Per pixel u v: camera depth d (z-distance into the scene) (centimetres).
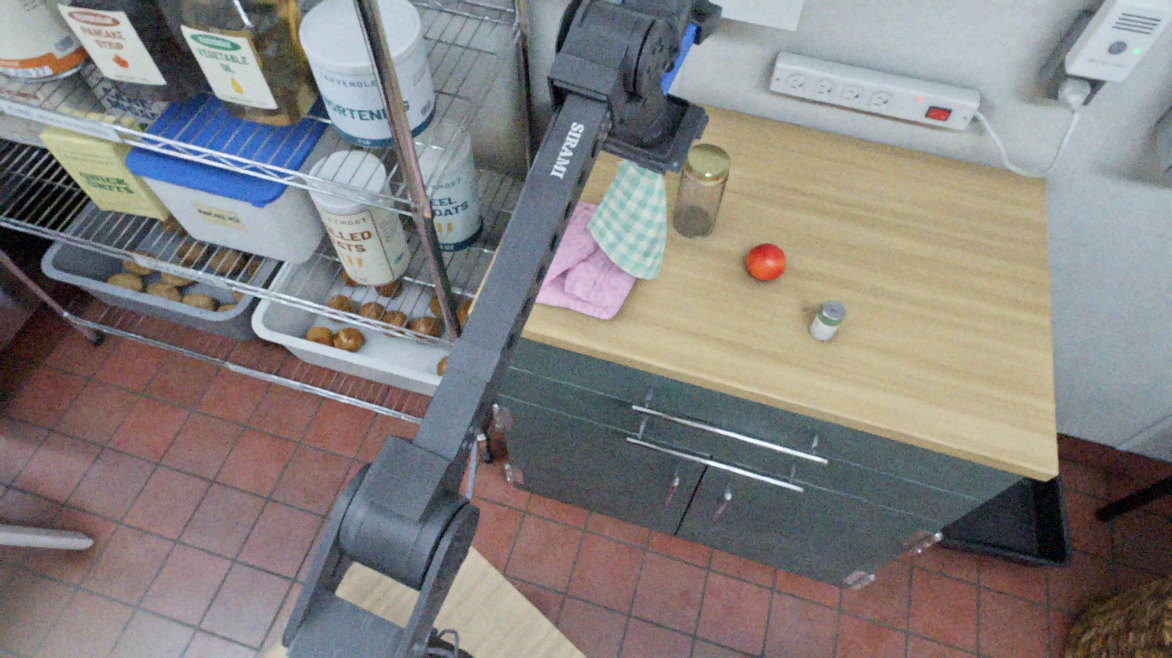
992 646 167.3
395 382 177.1
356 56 95.0
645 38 55.4
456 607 98.6
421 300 194.2
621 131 68.9
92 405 194.5
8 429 190.6
